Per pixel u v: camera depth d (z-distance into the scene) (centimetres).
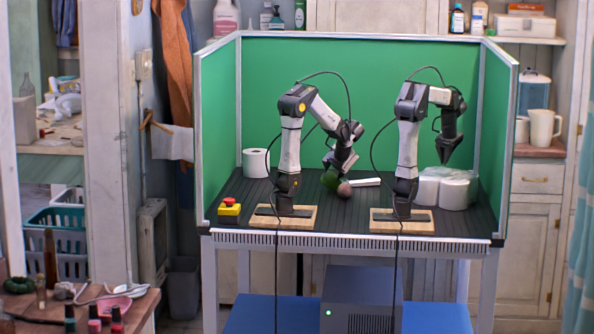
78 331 187.8
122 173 326.8
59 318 194.2
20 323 190.6
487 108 317.4
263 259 389.8
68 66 670.8
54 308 199.6
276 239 265.8
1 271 214.0
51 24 646.2
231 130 335.3
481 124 334.1
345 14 340.8
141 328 195.6
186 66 367.3
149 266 349.5
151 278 350.9
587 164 232.1
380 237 266.6
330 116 286.5
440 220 282.7
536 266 359.4
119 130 321.9
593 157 224.9
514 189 351.5
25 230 393.3
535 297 363.7
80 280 367.0
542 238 356.4
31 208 547.5
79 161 344.6
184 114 369.7
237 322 331.6
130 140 330.3
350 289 314.7
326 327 305.2
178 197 405.3
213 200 302.3
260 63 339.9
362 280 323.4
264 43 337.6
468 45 328.6
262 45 337.9
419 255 269.8
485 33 372.3
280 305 348.2
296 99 272.0
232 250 390.4
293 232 270.8
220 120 310.5
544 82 362.4
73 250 392.0
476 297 366.1
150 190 371.1
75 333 186.7
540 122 347.9
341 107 340.9
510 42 356.6
